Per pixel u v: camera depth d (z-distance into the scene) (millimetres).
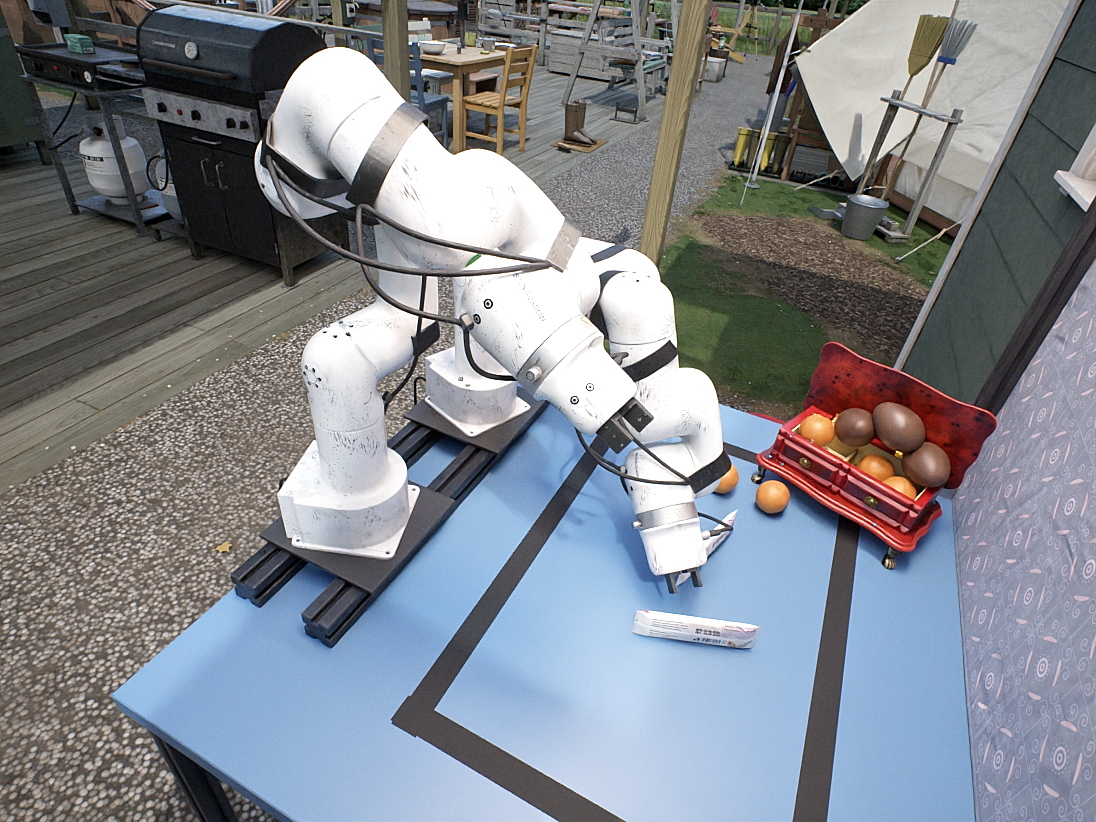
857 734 693
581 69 9599
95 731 1401
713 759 657
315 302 3101
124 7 5712
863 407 966
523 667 722
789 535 932
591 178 5301
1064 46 1670
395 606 773
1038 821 536
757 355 3073
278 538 784
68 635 1579
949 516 998
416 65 4851
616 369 504
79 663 1523
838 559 902
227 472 2094
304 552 770
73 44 3324
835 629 803
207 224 3196
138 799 1301
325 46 2933
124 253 3356
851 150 5310
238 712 652
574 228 525
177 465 2100
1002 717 649
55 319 2763
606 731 670
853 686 740
